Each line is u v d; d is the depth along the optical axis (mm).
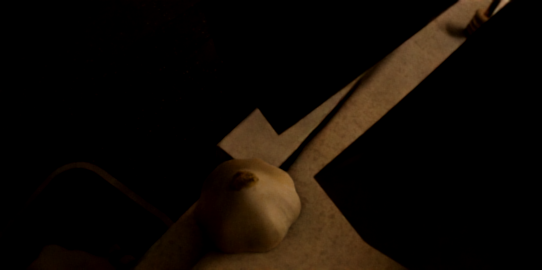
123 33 1512
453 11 330
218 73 1466
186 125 1326
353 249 199
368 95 257
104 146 1238
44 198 865
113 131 1272
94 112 1299
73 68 1386
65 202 943
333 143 232
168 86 1403
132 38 1503
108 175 902
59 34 1468
